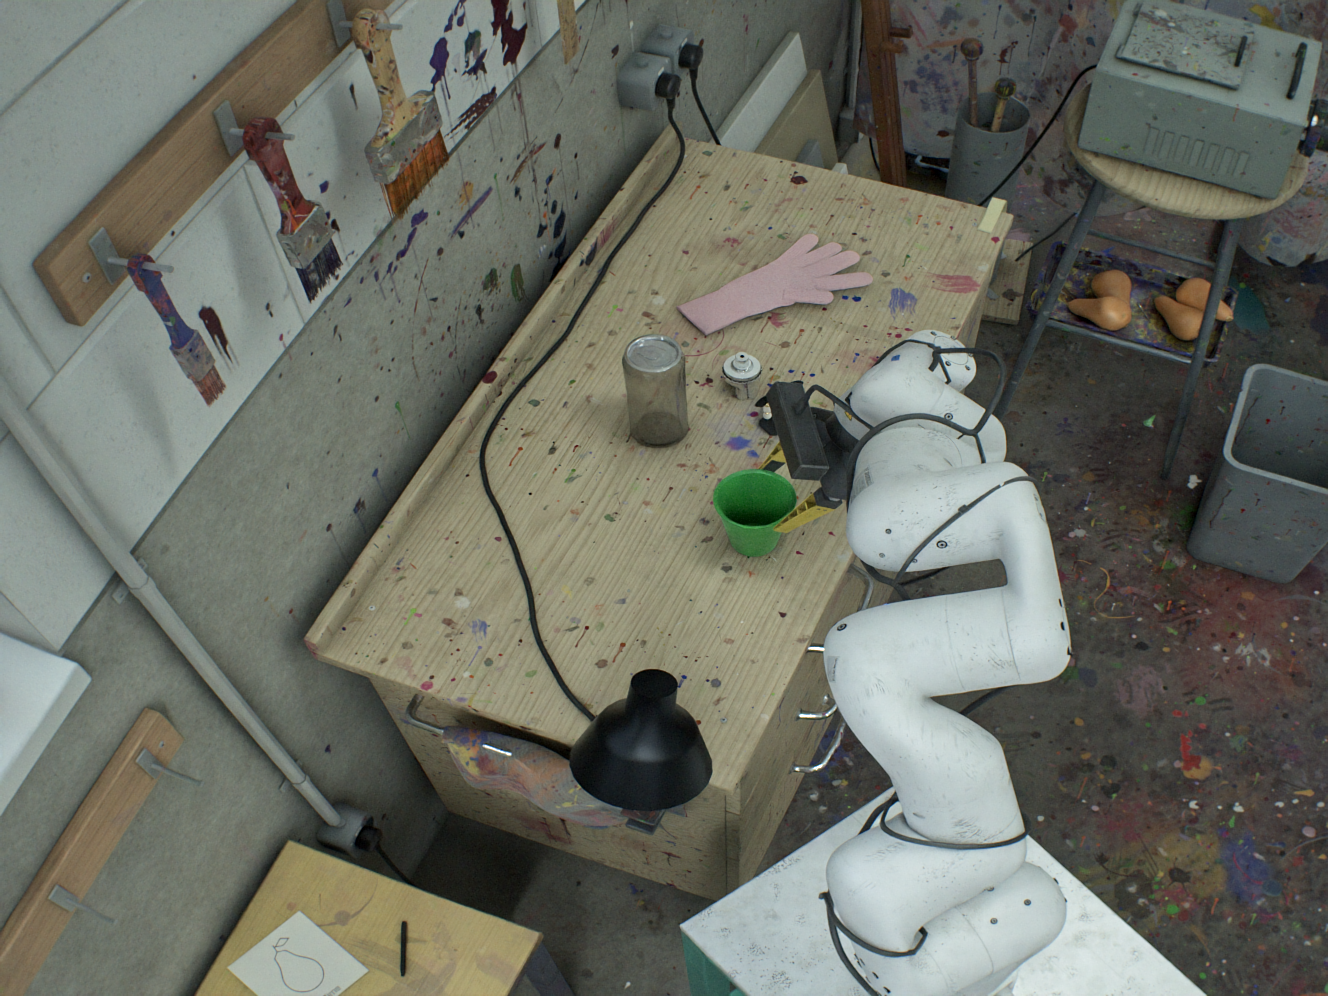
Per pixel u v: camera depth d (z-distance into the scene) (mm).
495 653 1656
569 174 1902
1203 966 2259
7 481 1090
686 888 2238
